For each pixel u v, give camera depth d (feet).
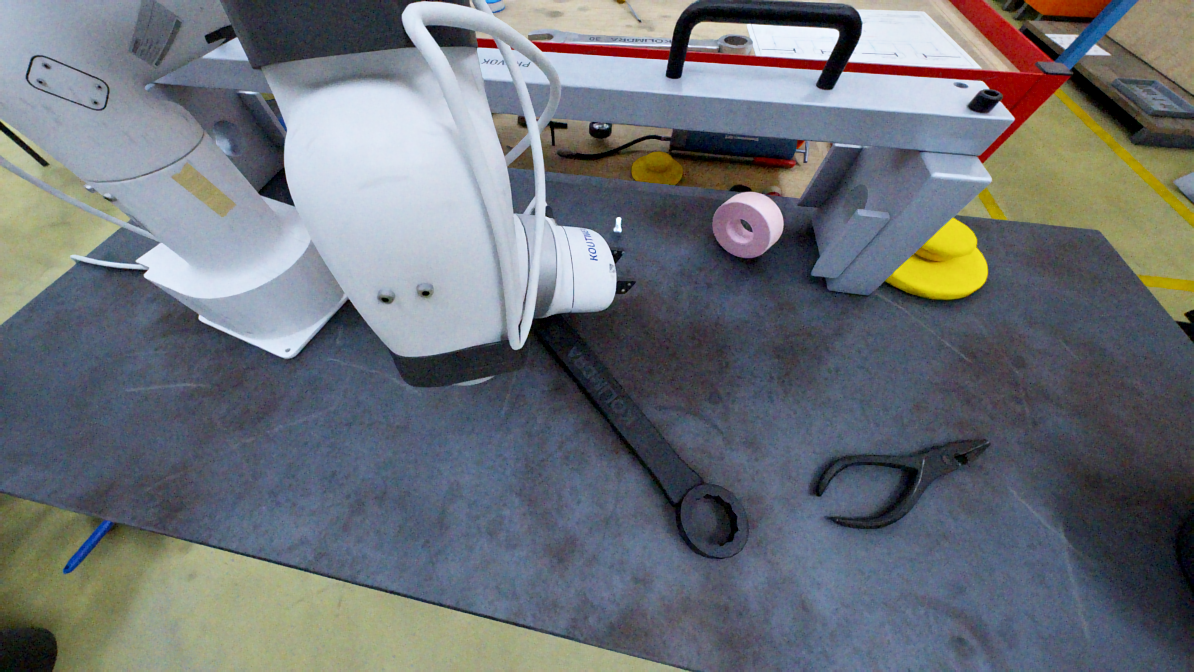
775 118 0.986
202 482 1.008
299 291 1.160
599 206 1.602
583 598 0.855
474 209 0.441
